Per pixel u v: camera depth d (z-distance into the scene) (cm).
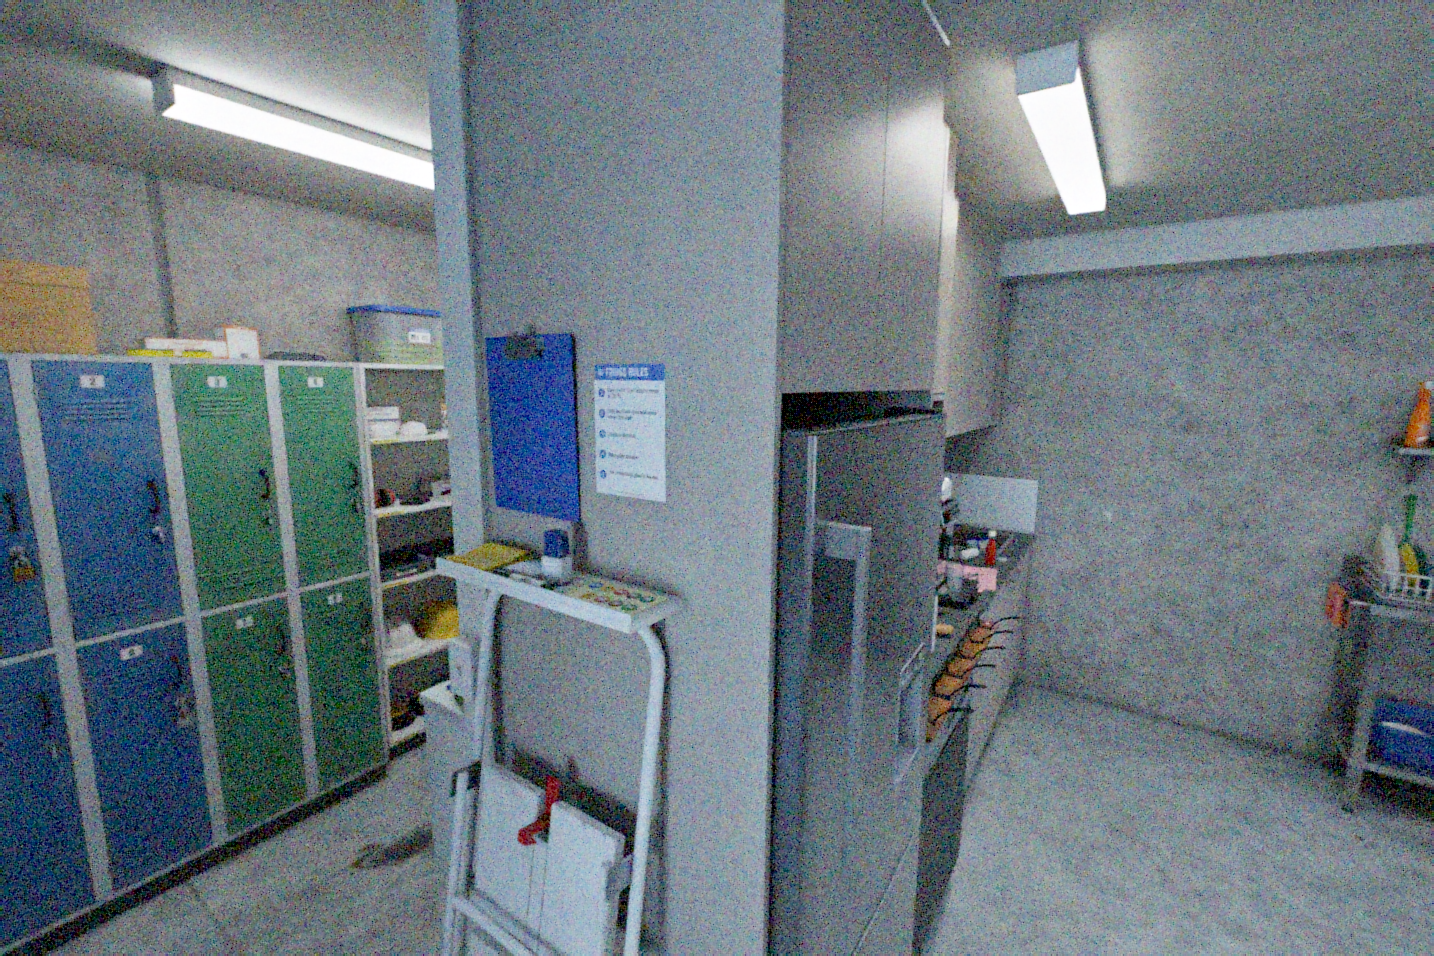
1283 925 200.0
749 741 90.7
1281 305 277.4
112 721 192.4
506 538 118.3
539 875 107.9
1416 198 234.5
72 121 176.6
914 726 139.0
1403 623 267.5
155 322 225.8
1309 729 289.4
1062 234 299.9
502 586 99.9
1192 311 295.4
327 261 270.7
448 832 165.9
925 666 140.0
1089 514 330.0
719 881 97.4
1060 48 131.9
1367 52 134.1
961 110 164.4
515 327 109.4
